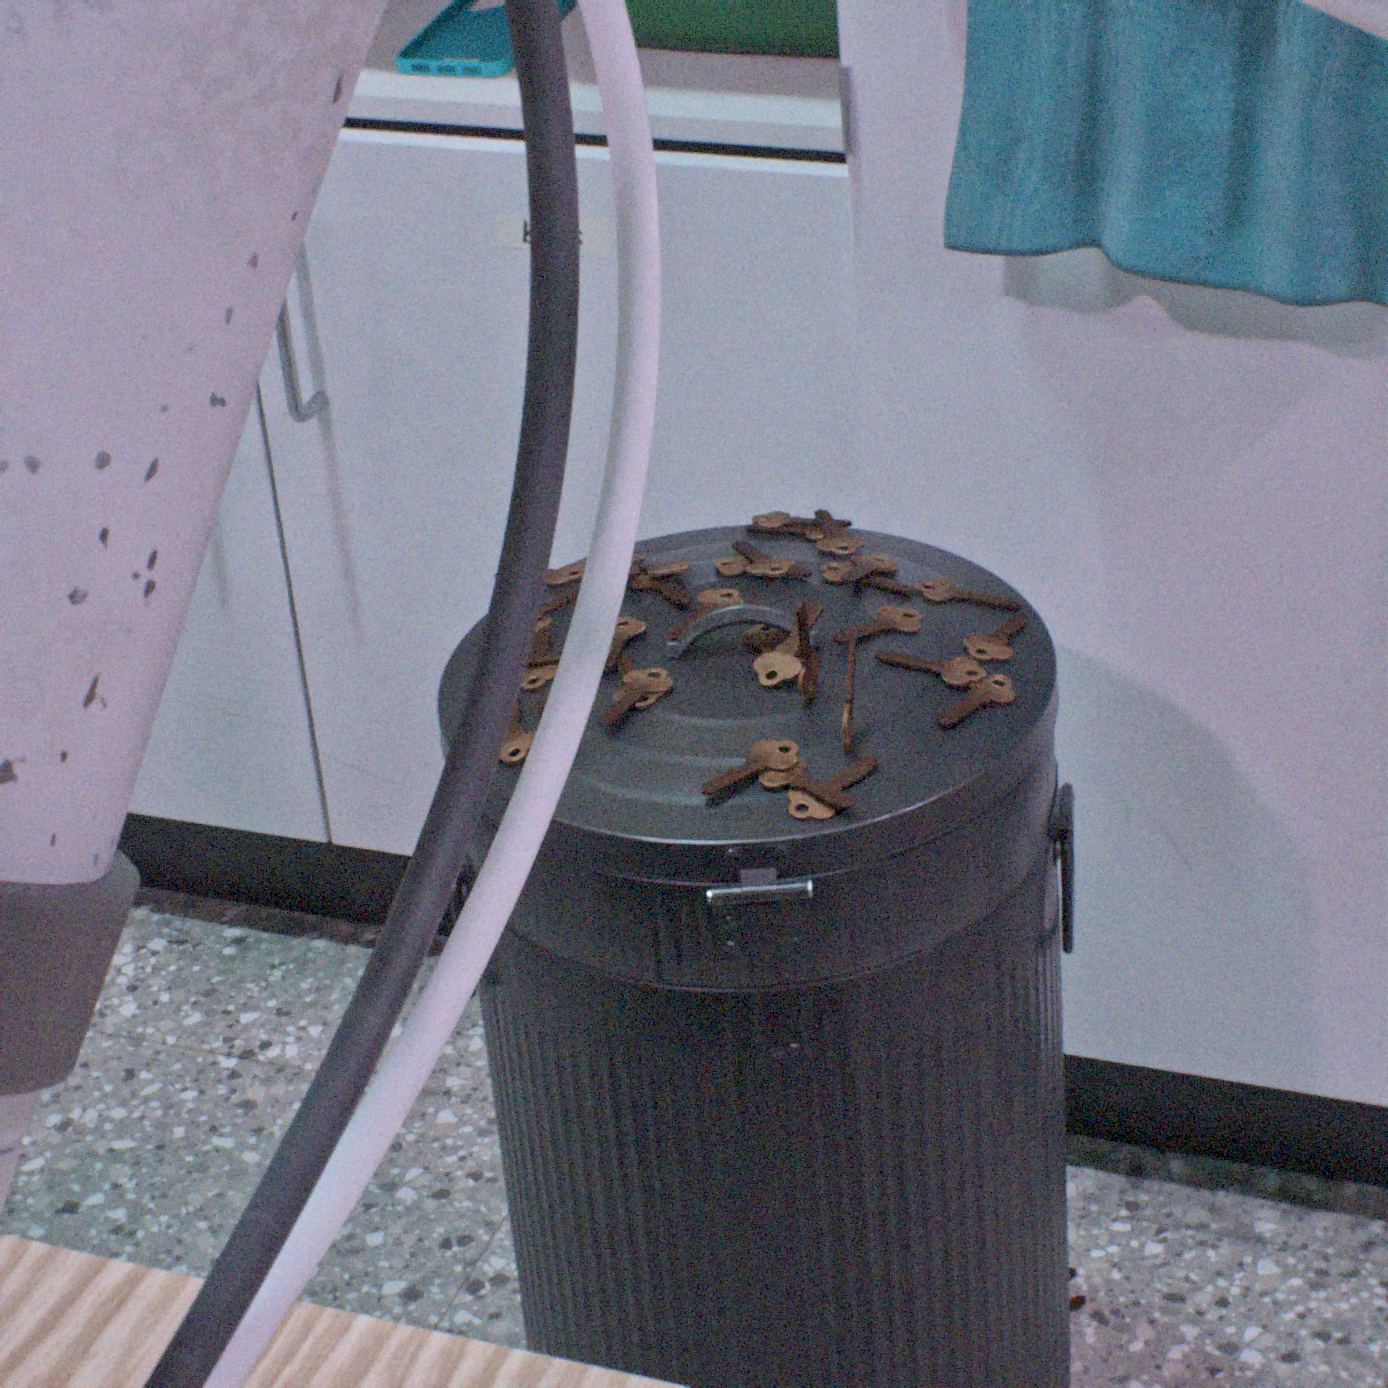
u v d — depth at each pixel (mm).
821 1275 1639
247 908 2485
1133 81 1661
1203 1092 2126
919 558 1711
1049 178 1703
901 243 1837
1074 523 1889
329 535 2217
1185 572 1879
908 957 1561
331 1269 2126
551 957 1586
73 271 237
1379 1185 2113
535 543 311
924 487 1912
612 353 2063
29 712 245
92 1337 785
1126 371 1827
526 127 308
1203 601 1884
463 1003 319
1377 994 1980
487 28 2145
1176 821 1968
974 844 1556
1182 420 1830
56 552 243
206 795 2380
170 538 253
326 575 2236
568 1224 1681
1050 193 1707
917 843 1528
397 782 2308
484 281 2069
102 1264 807
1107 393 1838
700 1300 1655
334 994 2383
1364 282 1687
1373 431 1792
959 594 1665
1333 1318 2016
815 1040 1566
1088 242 1724
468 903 323
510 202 2033
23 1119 262
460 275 2074
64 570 244
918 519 1925
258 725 2327
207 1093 2295
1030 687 1596
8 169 233
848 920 1535
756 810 1520
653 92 2029
